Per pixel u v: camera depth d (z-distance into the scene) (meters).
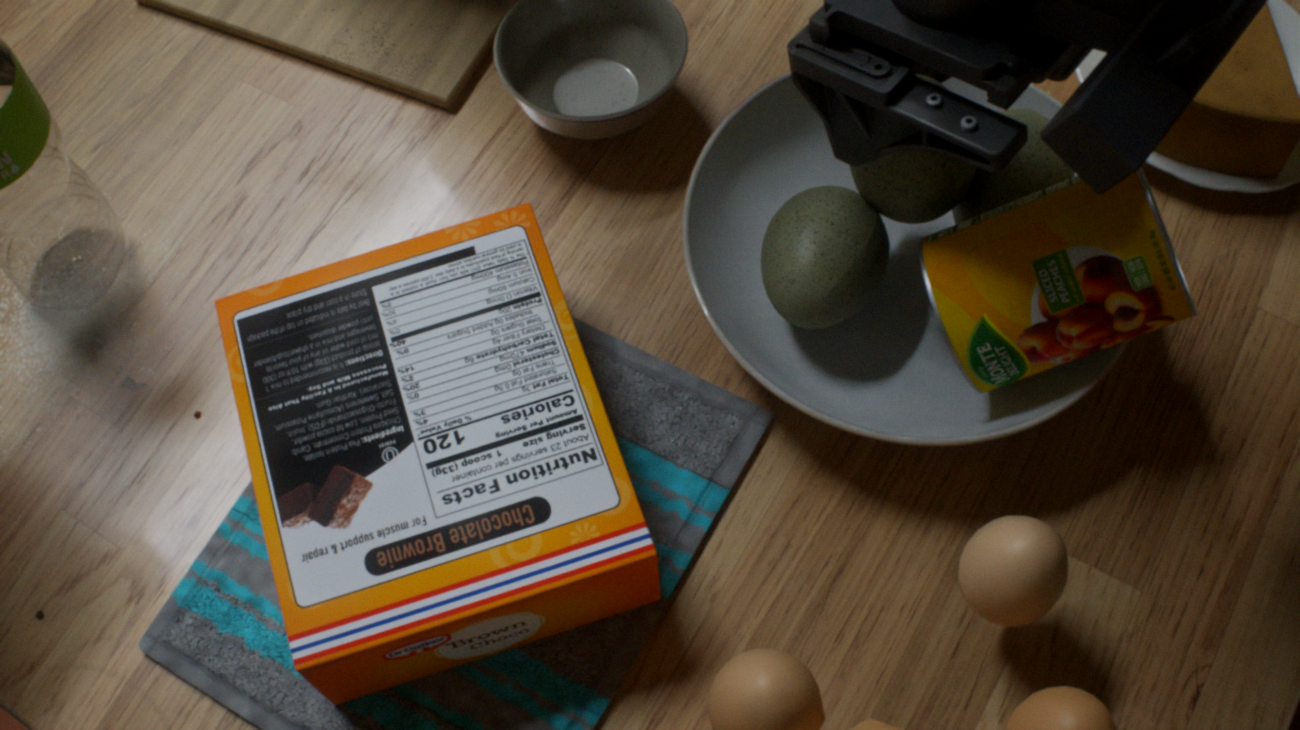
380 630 0.515
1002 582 0.507
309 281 0.587
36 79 0.732
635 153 0.694
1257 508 0.596
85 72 0.733
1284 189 0.676
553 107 0.698
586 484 0.541
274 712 0.561
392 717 0.559
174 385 0.639
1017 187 0.601
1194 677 0.562
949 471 0.609
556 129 0.666
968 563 0.523
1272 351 0.633
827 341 0.630
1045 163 0.601
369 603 0.520
